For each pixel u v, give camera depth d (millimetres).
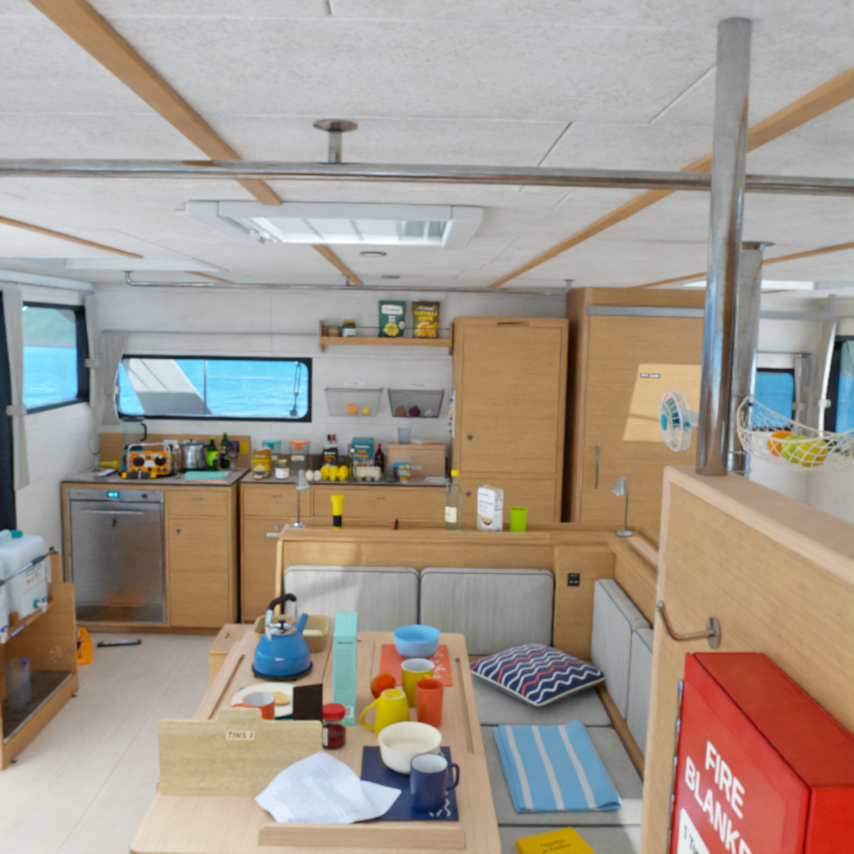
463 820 1621
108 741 3351
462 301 4886
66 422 4507
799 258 2536
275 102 939
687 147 1112
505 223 1931
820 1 613
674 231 1992
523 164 1257
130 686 3883
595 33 700
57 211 1847
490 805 1676
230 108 966
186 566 4476
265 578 4596
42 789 2974
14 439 3902
